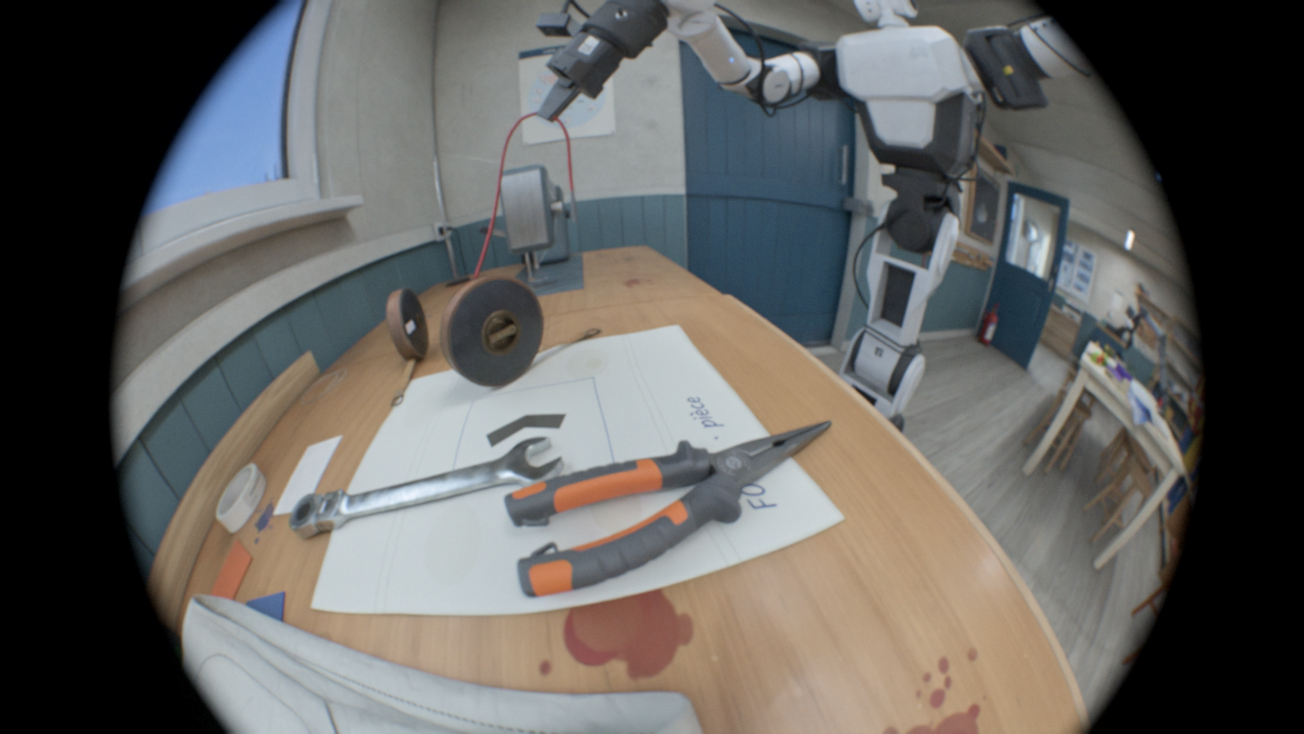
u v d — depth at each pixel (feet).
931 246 1.380
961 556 0.369
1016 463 3.068
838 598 0.384
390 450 0.703
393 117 1.575
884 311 1.950
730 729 0.242
